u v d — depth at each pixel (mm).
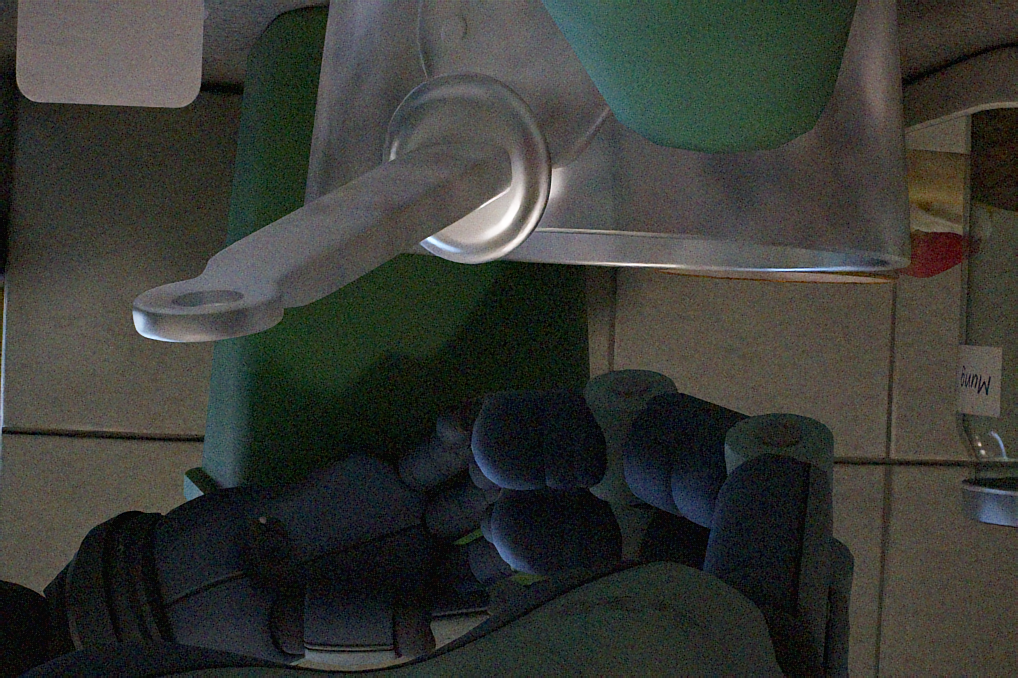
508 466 214
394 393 596
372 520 560
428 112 363
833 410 881
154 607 539
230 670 143
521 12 402
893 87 445
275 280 265
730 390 870
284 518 556
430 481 560
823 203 414
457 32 407
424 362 599
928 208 788
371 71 429
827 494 191
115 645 145
